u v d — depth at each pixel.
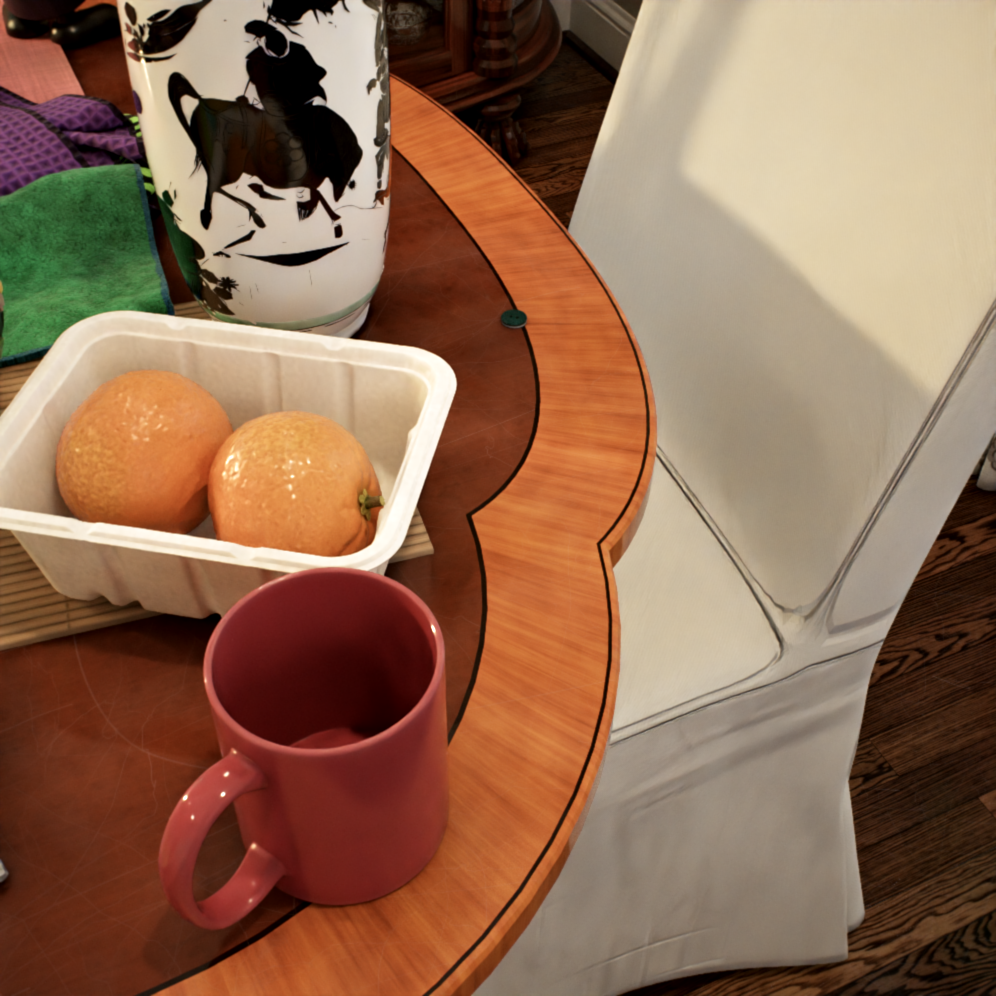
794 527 0.898
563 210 2.240
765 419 0.915
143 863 0.476
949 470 0.824
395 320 0.724
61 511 0.577
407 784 0.428
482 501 0.619
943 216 0.760
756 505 0.935
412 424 0.595
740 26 0.917
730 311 0.944
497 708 0.530
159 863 0.407
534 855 0.481
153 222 0.795
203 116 0.574
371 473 0.550
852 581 0.874
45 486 0.564
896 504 0.831
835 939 1.206
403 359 0.583
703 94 0.960
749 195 0.917
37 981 0.443
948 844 1.342
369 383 0.591
